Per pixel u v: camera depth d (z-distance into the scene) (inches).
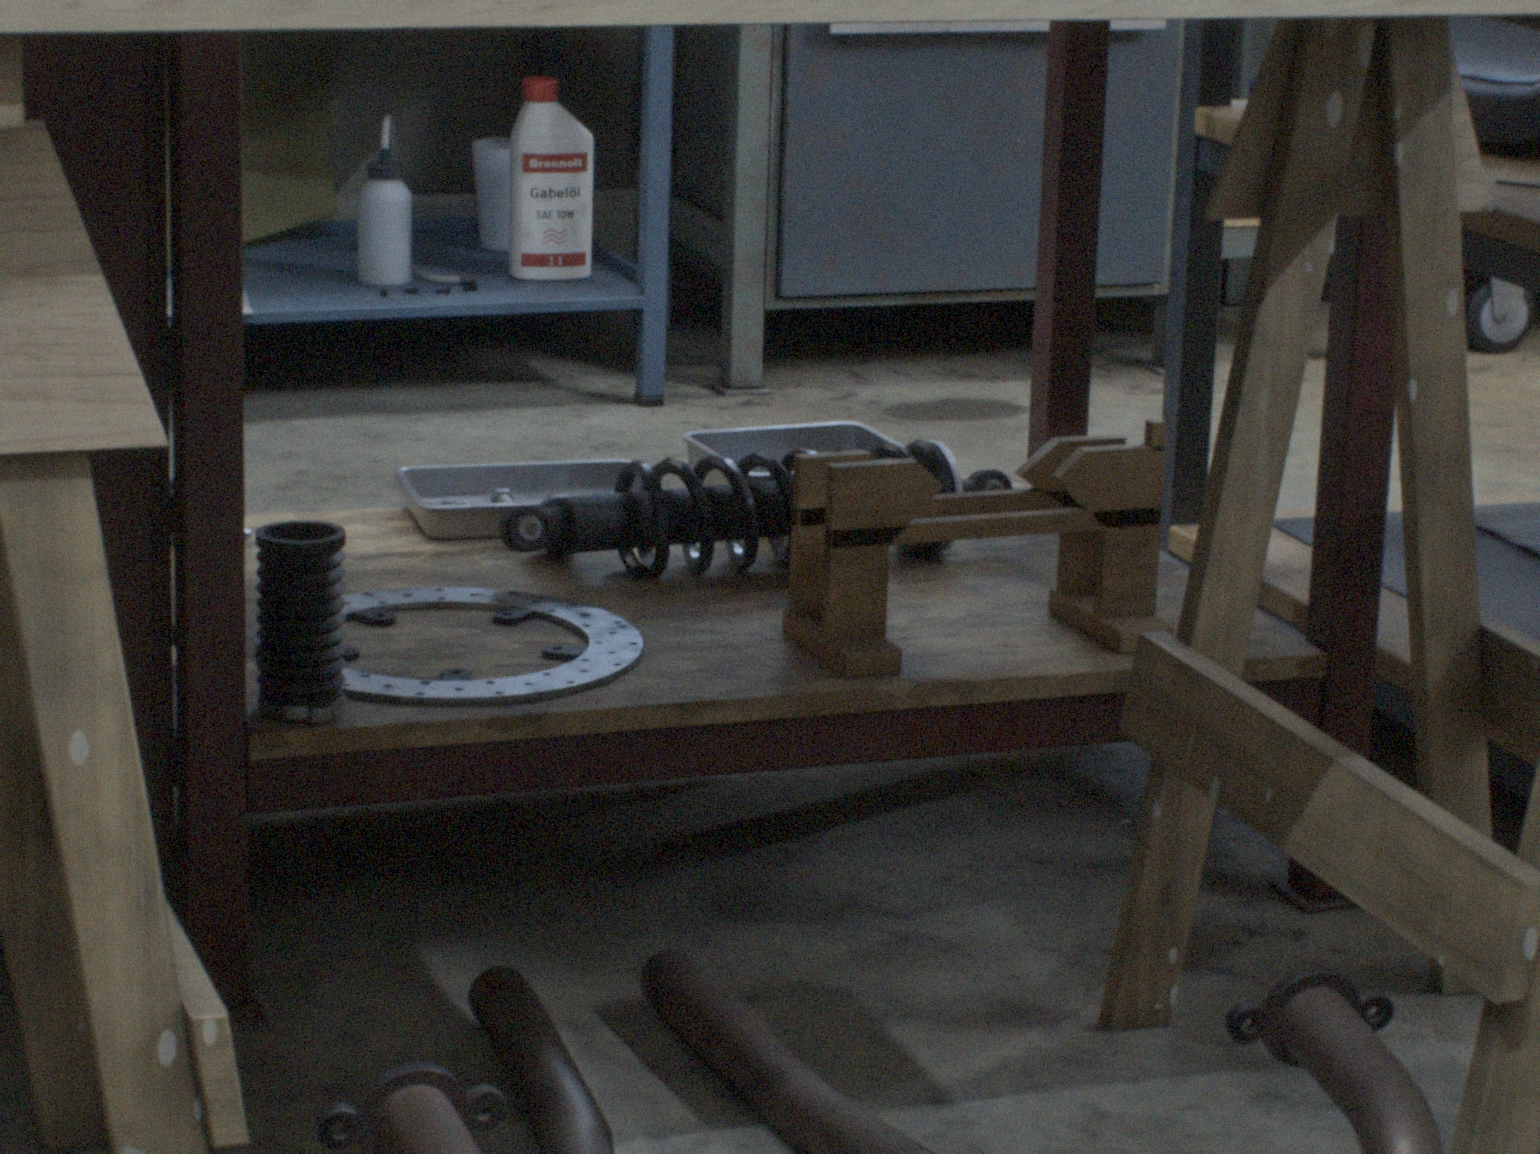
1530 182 113.87
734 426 165.11
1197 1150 91.18
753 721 100.50
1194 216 128.67
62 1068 88.62
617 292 167.63
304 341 179.75
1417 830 83.54
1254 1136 92.10
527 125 167.89
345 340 180.27
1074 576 108.08
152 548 95.00
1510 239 108.62
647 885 108.06
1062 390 123.67
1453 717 99.25
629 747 99.45
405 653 102.96
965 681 102.12
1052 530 104.60
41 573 67.41
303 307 162.17
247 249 174.95
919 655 104.32
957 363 179.51
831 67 167.99
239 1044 95.73
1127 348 184.19
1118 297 196.38
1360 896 85.61
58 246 65.58
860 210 170.32
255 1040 96.02
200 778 95.41
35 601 67.51
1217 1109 93.64
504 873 108.66
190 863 95.95
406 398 168.48
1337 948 104.85
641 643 103.89
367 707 98.09
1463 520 97.72
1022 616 108.50
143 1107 70.85
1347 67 93.04
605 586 110.24
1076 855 111.71
